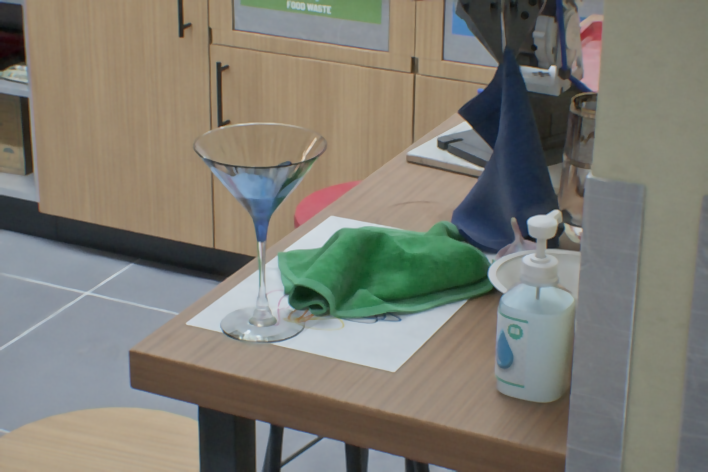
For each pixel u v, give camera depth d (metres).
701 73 1.076
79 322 3.668
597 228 1.145
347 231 1.546
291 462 3.108
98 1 3.709
